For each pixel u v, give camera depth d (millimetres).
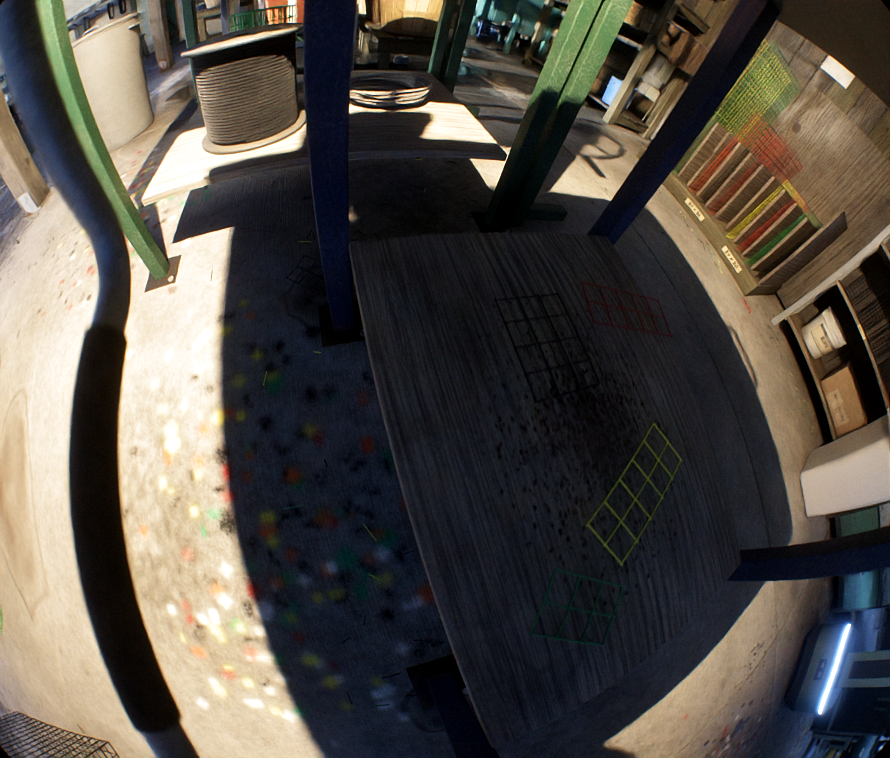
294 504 483
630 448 376
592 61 399
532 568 295
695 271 1063
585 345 428
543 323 427
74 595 256
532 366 395
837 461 584
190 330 559
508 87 1595
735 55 162
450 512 307
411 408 343
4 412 312
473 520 307
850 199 571
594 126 1592
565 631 269
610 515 334
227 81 360
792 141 783
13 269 443
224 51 298
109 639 51
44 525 284
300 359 588
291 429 532
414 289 407
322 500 496
